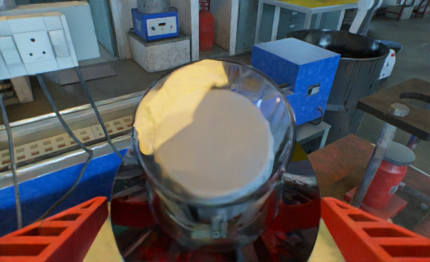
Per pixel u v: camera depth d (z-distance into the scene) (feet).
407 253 0.255
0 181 2.363
